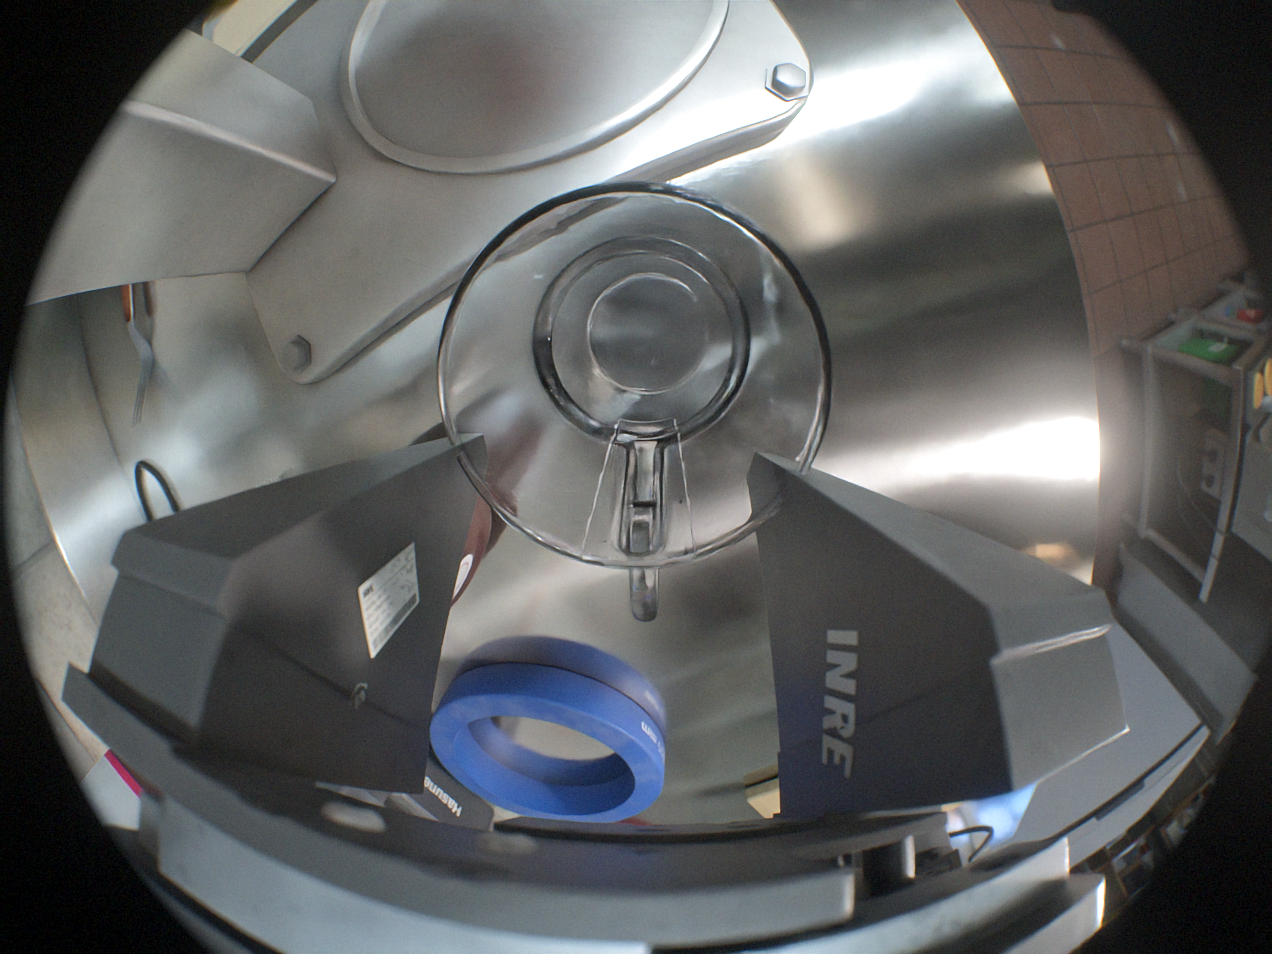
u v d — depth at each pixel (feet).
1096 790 2.158
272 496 0.168
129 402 0.651
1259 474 1.245
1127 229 2.477
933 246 0.501
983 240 0.487
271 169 0.328
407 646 0.242
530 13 0.368
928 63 0.389
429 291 0.524
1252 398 1.229
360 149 0.439
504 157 0.438
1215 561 1.912
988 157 0.435
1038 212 0.452
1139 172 2.139
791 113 0.416
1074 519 0.631
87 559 0.549
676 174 0.498
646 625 0.742
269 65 0.356
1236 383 1.369
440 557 0.302
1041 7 1.581
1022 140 0.410
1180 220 2.170
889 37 0.382
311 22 0.333
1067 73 1.917
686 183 0.502
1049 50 1.855
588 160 0.452
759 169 0.489
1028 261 0.486
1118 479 3.503
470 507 0.369
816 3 0.374
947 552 0.170
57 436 0.491
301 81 0.382
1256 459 1.270
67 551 0.483
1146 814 3.463
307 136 0.383
